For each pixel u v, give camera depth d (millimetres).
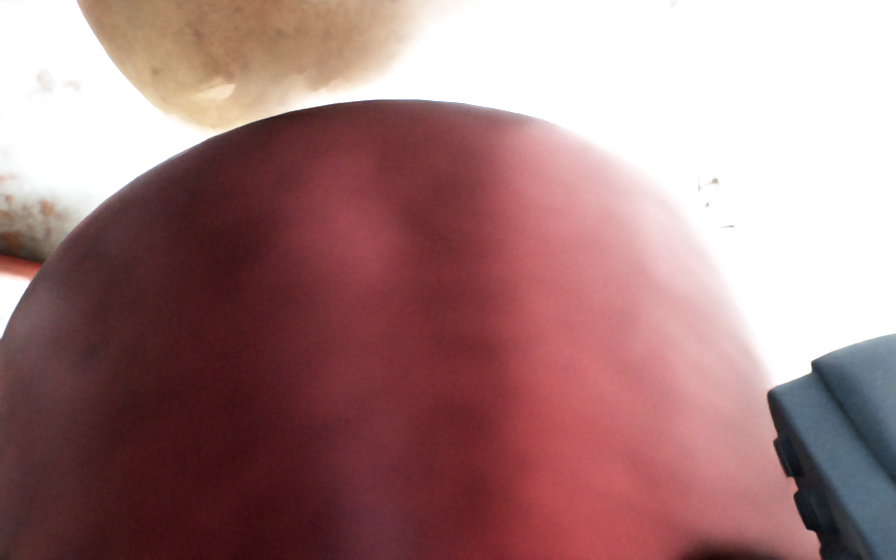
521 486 116
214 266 139
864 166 1646
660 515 117
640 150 403
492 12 287
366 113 153
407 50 286
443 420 121
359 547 111
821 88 1576
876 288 1749
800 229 1675
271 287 135
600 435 122
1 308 387
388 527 113
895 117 1618
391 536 112
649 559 113
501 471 117
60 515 126
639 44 385
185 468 122
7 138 361
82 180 371
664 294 142
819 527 109
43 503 130
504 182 146
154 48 289
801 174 1633
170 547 116
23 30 347
